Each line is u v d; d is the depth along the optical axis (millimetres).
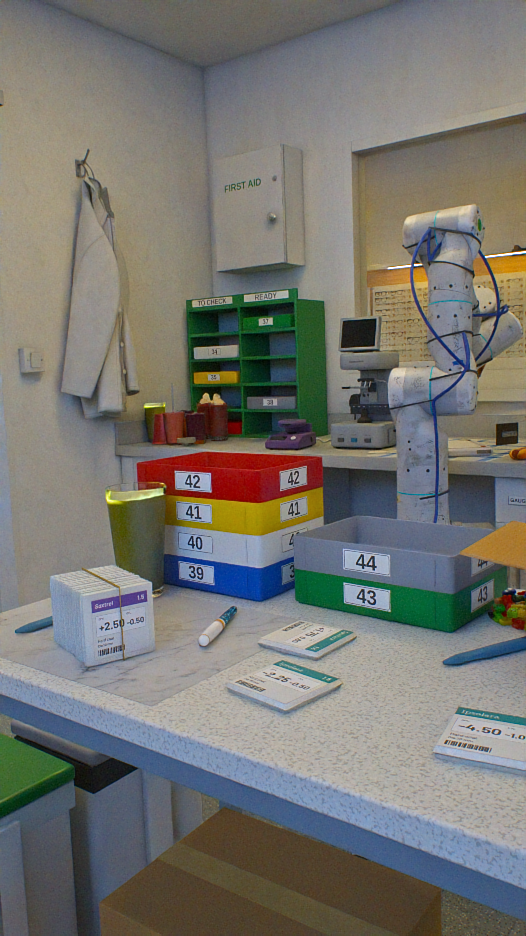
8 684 873
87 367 2864
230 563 1127
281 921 1028
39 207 2820
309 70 3150
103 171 3046
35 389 2843
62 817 1275
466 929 1656
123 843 1389
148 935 1026
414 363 3024
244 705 769
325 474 3077
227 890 1093
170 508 1185
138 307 3225
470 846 549
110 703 785
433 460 1878
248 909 1053
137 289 3216
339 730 709
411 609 977
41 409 2868
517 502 2213
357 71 3024
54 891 1269
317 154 3174
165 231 3328
